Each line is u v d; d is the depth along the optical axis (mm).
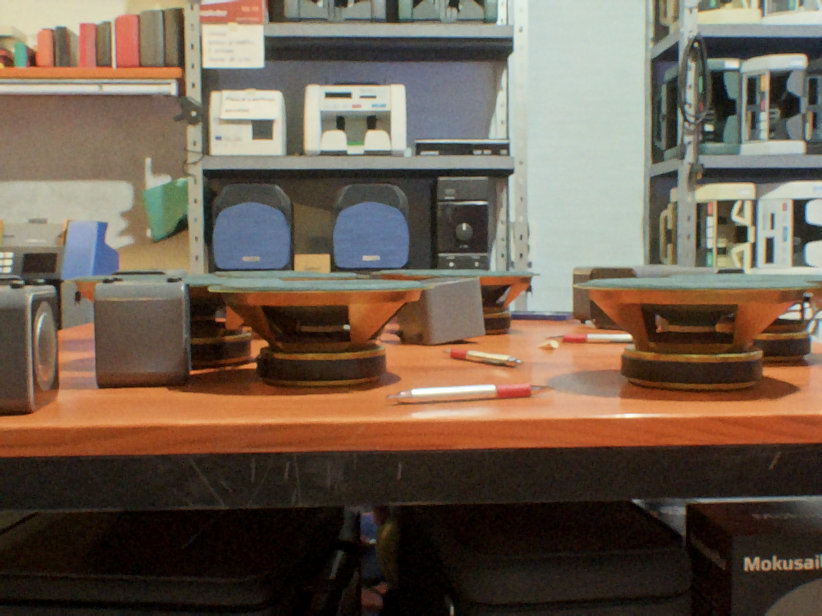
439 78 2815
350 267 2518
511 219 2849
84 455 639
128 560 803
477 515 837
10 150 2742
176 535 870
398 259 2522
